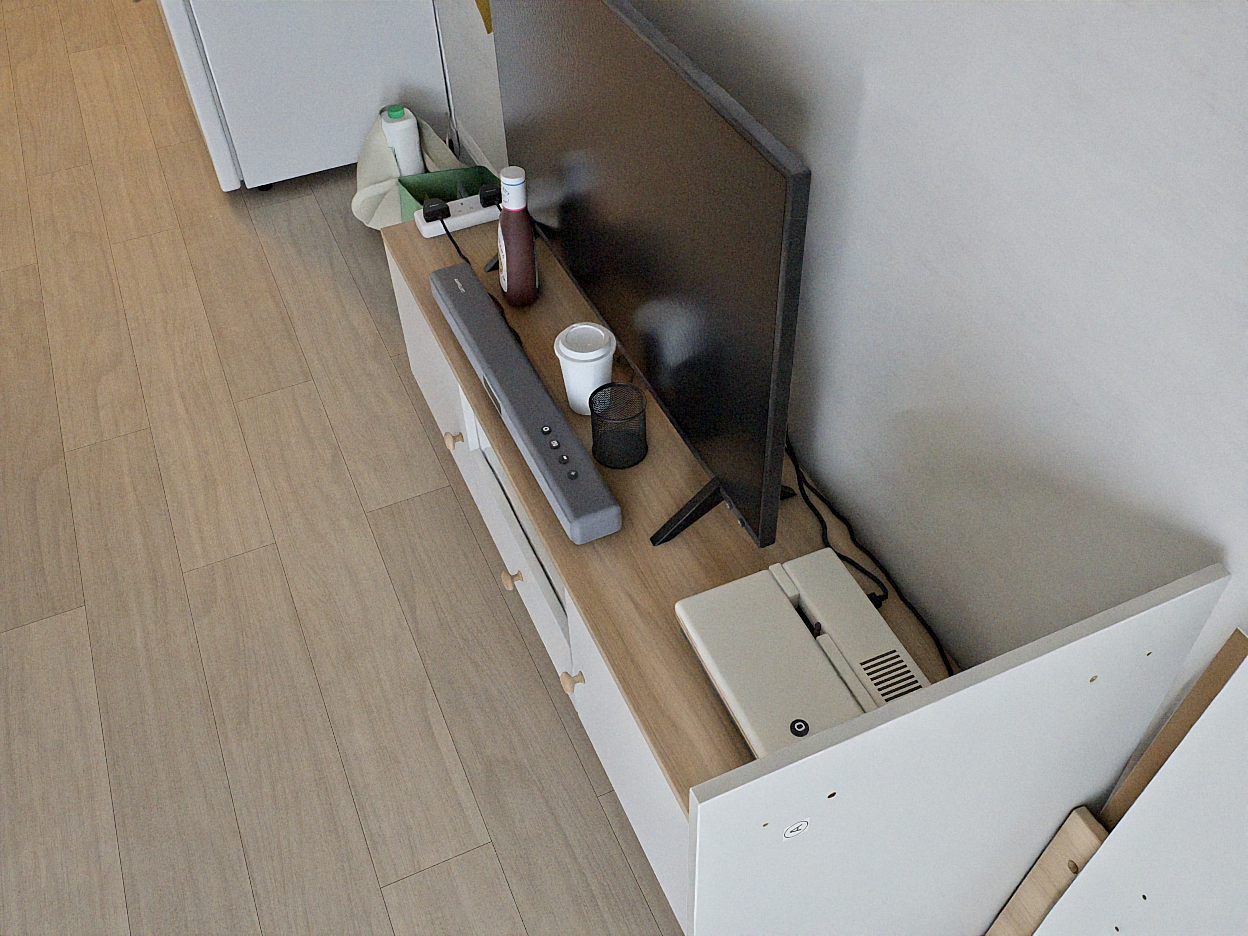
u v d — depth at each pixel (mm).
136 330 2723
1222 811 992
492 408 1810
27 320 2763
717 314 1388
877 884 1099
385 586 2153
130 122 3433
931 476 1400
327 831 1808
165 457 2415
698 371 1510
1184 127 883
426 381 2259
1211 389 941
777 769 841
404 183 2654
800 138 1437
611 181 1592
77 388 2581
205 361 2634
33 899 1745
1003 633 1360
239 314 2755
